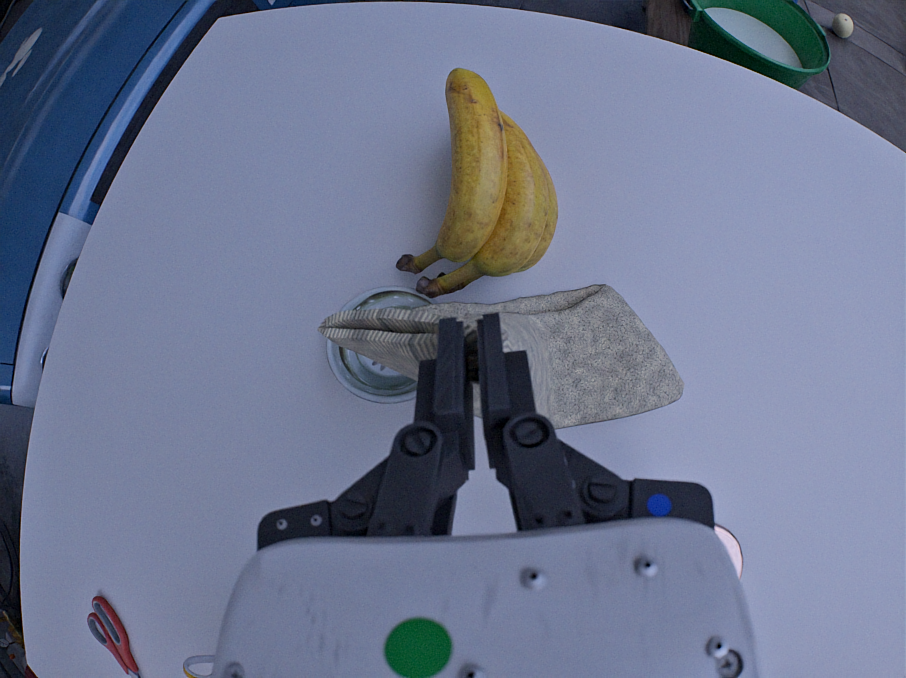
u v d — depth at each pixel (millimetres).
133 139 606
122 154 596
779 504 262
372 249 364
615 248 328
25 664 922
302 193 390
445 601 62
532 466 90
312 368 351
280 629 60
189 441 360
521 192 278
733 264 307
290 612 63
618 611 55
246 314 374
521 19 396
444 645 55
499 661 52
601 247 330
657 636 50
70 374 411
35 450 405
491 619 58
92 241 448
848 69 1097
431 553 71
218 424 357
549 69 374
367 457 329
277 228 387
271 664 55
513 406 110
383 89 402
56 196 531
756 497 268
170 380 377
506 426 99
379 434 331
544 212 284
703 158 329
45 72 512
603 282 324
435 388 109
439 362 116
